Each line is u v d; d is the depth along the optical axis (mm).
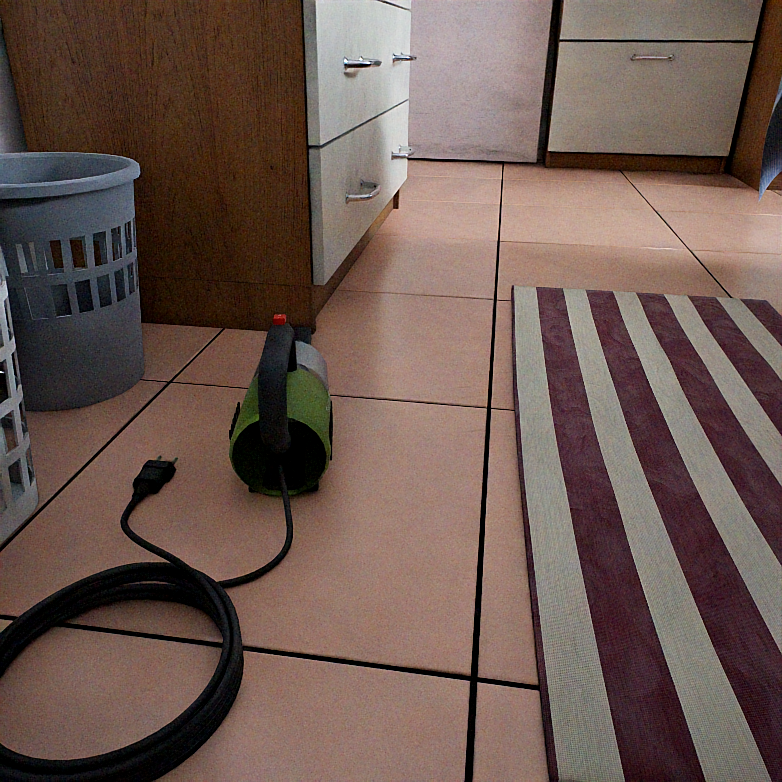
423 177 2451
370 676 517
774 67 2220
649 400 911
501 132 2699
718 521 681
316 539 658
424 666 526
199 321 1139
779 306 1266
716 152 2537
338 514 693
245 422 674
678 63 2436
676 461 778
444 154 2773
